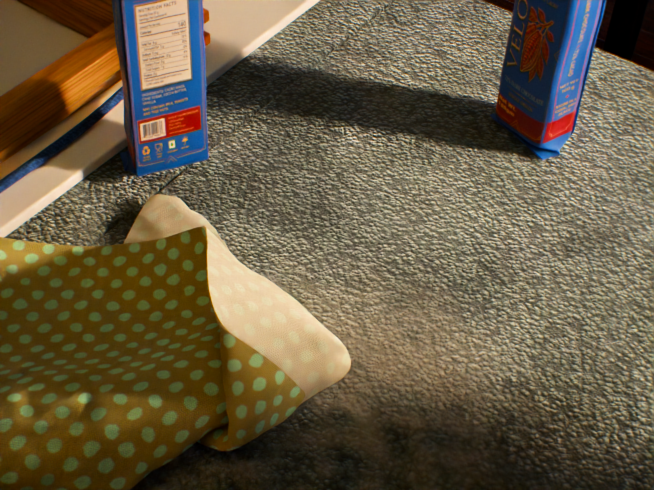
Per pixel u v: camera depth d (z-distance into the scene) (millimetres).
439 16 633
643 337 483
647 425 453
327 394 457
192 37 490
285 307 452
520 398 460
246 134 561
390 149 557
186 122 520
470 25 628
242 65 598
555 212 532
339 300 491
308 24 624
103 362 449
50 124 547
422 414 453
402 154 555
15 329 472
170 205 516
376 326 482
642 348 479
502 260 510
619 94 591
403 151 557
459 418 452
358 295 493
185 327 468
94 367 443
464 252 513
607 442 447
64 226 515
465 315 488
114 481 414
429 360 471
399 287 497
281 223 521
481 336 480
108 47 561
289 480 431
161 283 488
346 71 597
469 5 640
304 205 529
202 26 488
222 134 561
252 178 540
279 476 432
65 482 413
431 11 636
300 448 440
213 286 433
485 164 552
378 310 488
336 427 447
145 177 538
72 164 534
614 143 566
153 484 428
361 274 501
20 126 531
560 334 483
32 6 611
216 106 575
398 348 474
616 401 460
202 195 531
